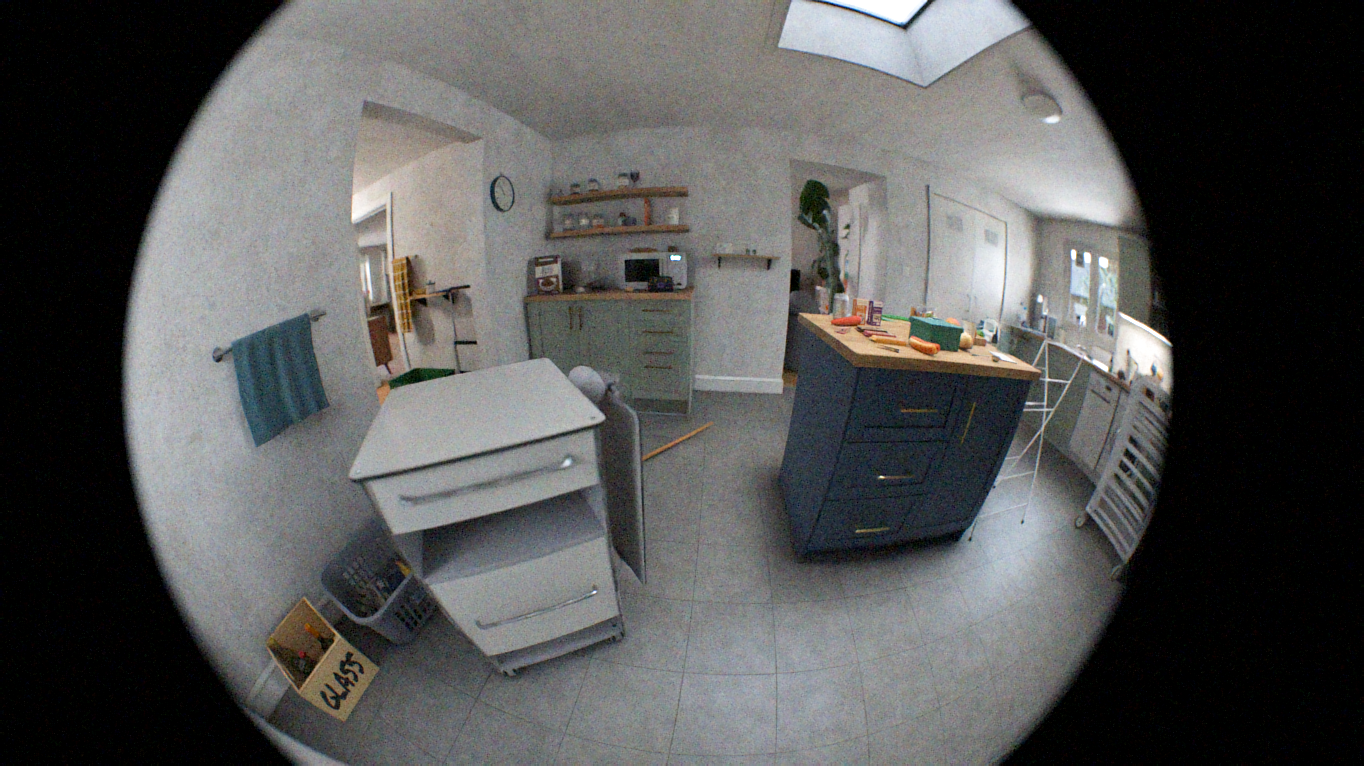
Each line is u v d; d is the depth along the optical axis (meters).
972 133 0.925
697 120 2.011
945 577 0.820
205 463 0.252
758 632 0.858
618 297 2.125
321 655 0.434
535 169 2.177
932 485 0.882
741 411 2.484
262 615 0.281
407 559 0.432
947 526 0.930
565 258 2.697
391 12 0.322
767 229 2.332
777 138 2.029
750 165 2.164
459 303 2.378
